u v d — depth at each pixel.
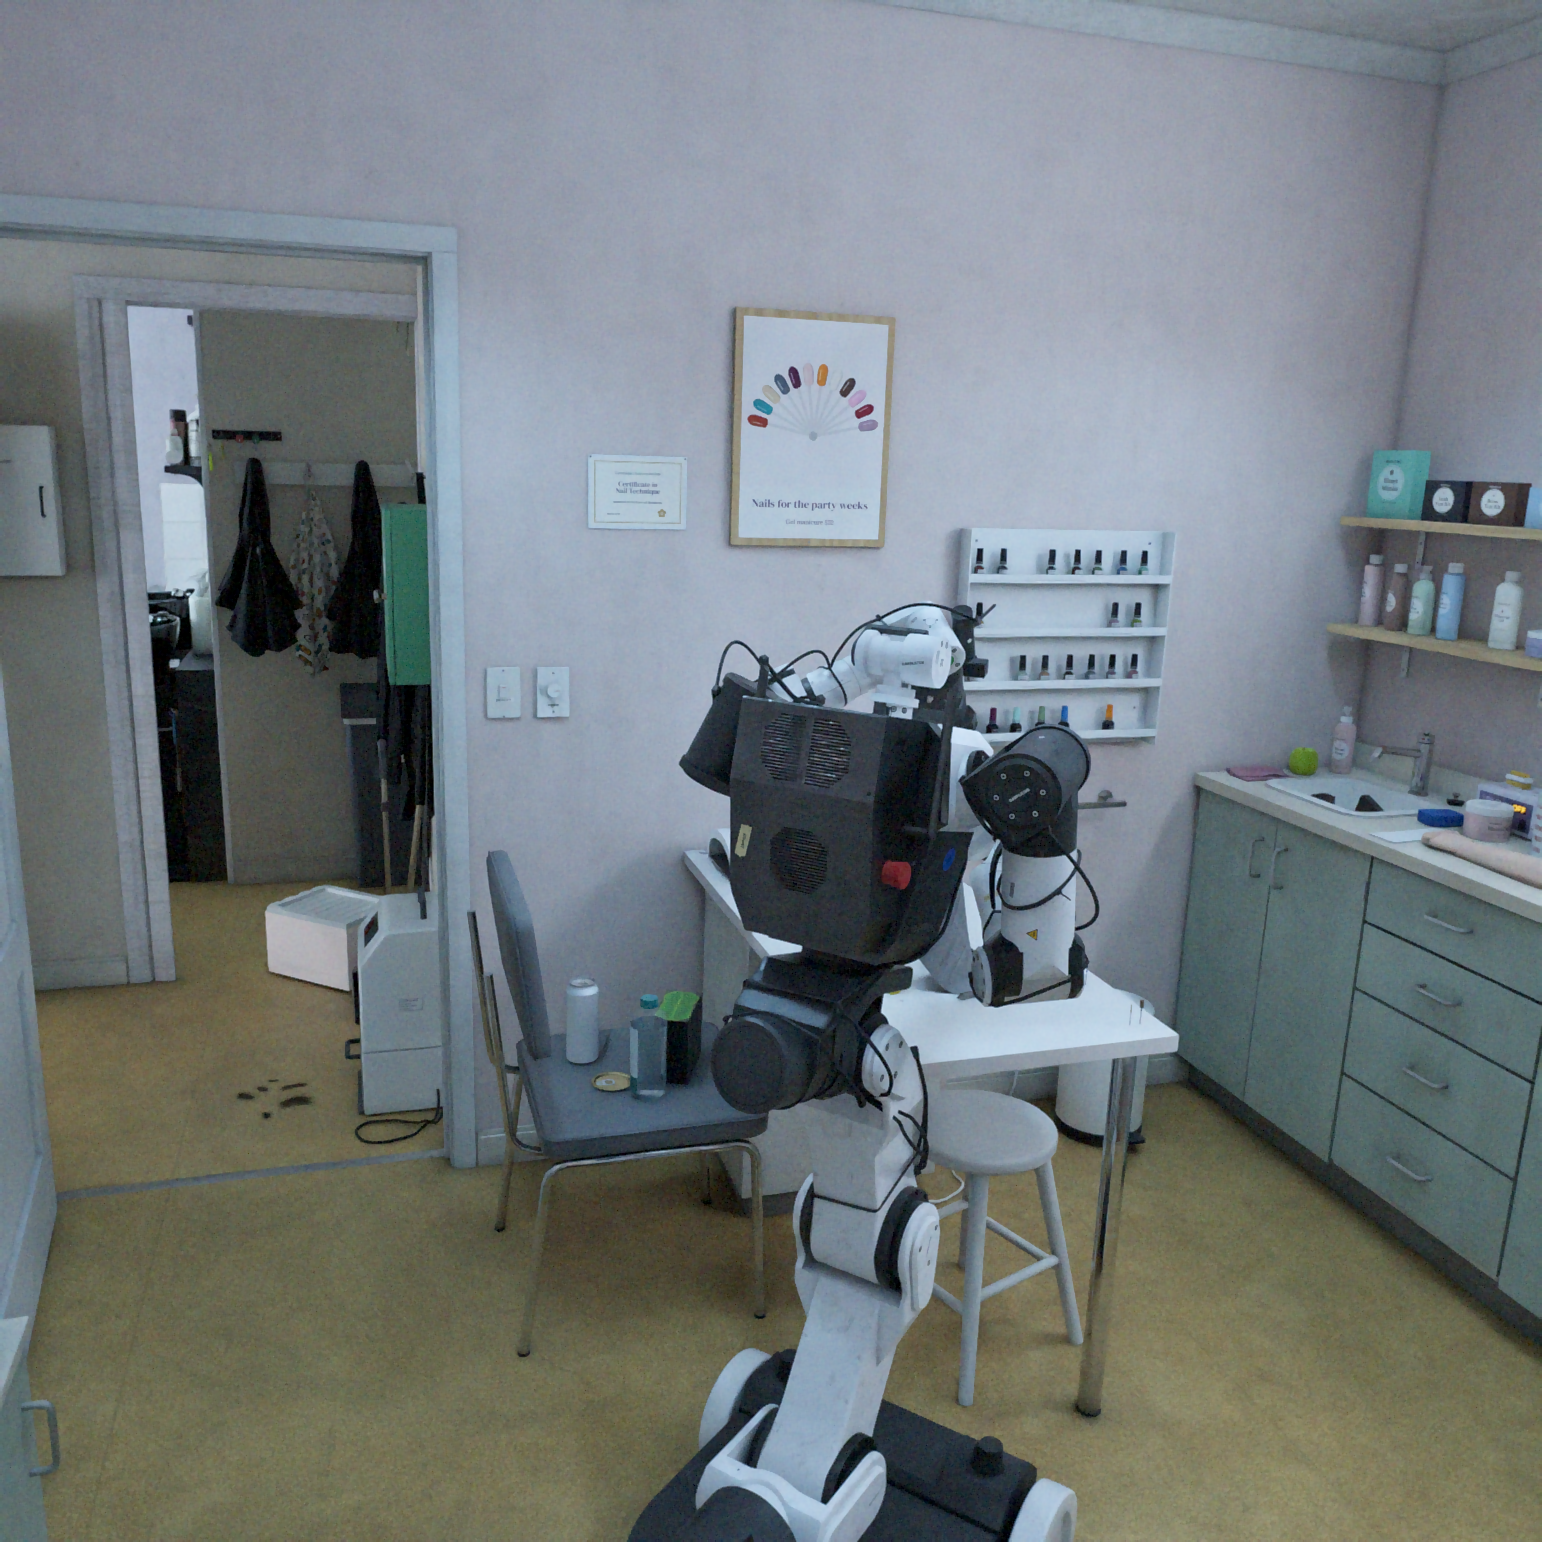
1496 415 3.170
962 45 2.919
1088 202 3.087
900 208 2.962
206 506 4.840
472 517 2.846
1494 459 3.181
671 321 2.873
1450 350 3.296
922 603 2.049
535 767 3.010
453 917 3.022
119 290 3.743
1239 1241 2.965
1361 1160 3.004
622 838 3.109
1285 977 3.234
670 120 2.779
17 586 3.850
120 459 3.845
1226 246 3.214
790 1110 2.951
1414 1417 2.418
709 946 3.163
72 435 3.803
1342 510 3.483
